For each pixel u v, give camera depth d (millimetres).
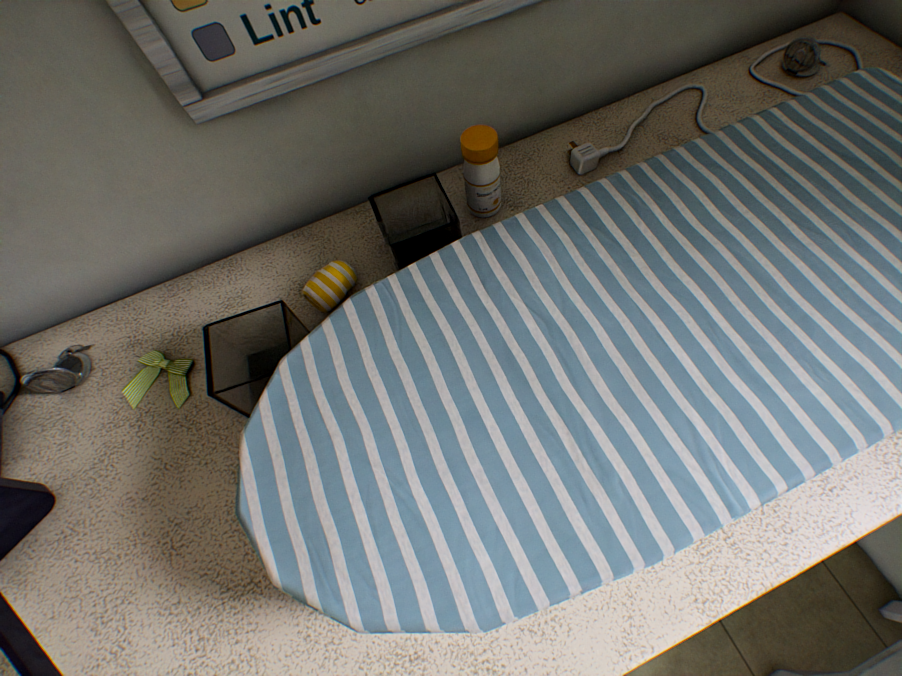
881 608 1076
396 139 561
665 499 303
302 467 334
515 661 362
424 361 365
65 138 414
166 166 471
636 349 353
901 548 1025
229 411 481
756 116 455
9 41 348
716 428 321
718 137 447
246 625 390
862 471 402
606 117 633
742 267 378
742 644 1074
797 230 390
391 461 331
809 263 375
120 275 551
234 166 502
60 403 503
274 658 377
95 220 485
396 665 367
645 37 596
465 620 282
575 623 370
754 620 1093
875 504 390
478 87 551
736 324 356
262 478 333
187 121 445
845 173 413
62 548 432
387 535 308
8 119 385
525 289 387
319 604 294
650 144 603
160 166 468
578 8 523
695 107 627
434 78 517
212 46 396
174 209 512
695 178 426
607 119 631
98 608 406
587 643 363
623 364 349
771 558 378
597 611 372
